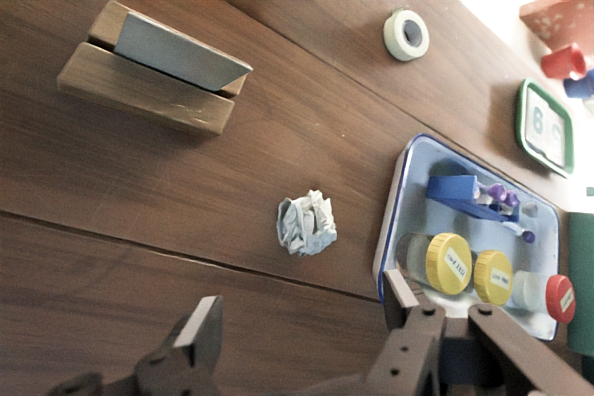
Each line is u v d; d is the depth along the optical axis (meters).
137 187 0.233
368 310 0.321
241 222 0.269
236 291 0.257
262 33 0.312
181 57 0.202
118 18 0.219
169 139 0.250
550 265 0.488
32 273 0.195
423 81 0.435
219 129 0.243
